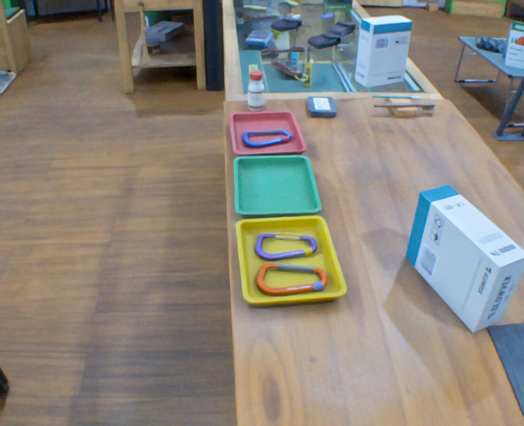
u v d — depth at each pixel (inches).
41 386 62.52
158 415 60.14
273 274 29.56
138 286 77.96
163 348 68.59
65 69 150.44
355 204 35.23
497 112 129.52
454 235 25.85
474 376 23.80
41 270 80.15
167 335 70.44
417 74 54.86
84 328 70.89
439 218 26.78
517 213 34.59
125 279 79.11
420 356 24.93
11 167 105.23
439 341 25.67
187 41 147.97
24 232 87.79
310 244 31.68
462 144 42.34
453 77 147.91
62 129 118.74
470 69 154.34
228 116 45.58
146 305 74.87
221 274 80.41
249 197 35.56
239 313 27.31
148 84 139.40
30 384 62.63
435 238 27.53
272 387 23.57
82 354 67.16
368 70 50.00
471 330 25.95
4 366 64.61
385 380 23.82
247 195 35.75
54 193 97.49
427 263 28.77
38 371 64.41
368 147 41.50
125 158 107.88
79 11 201.93
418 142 42.38
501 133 117.09
